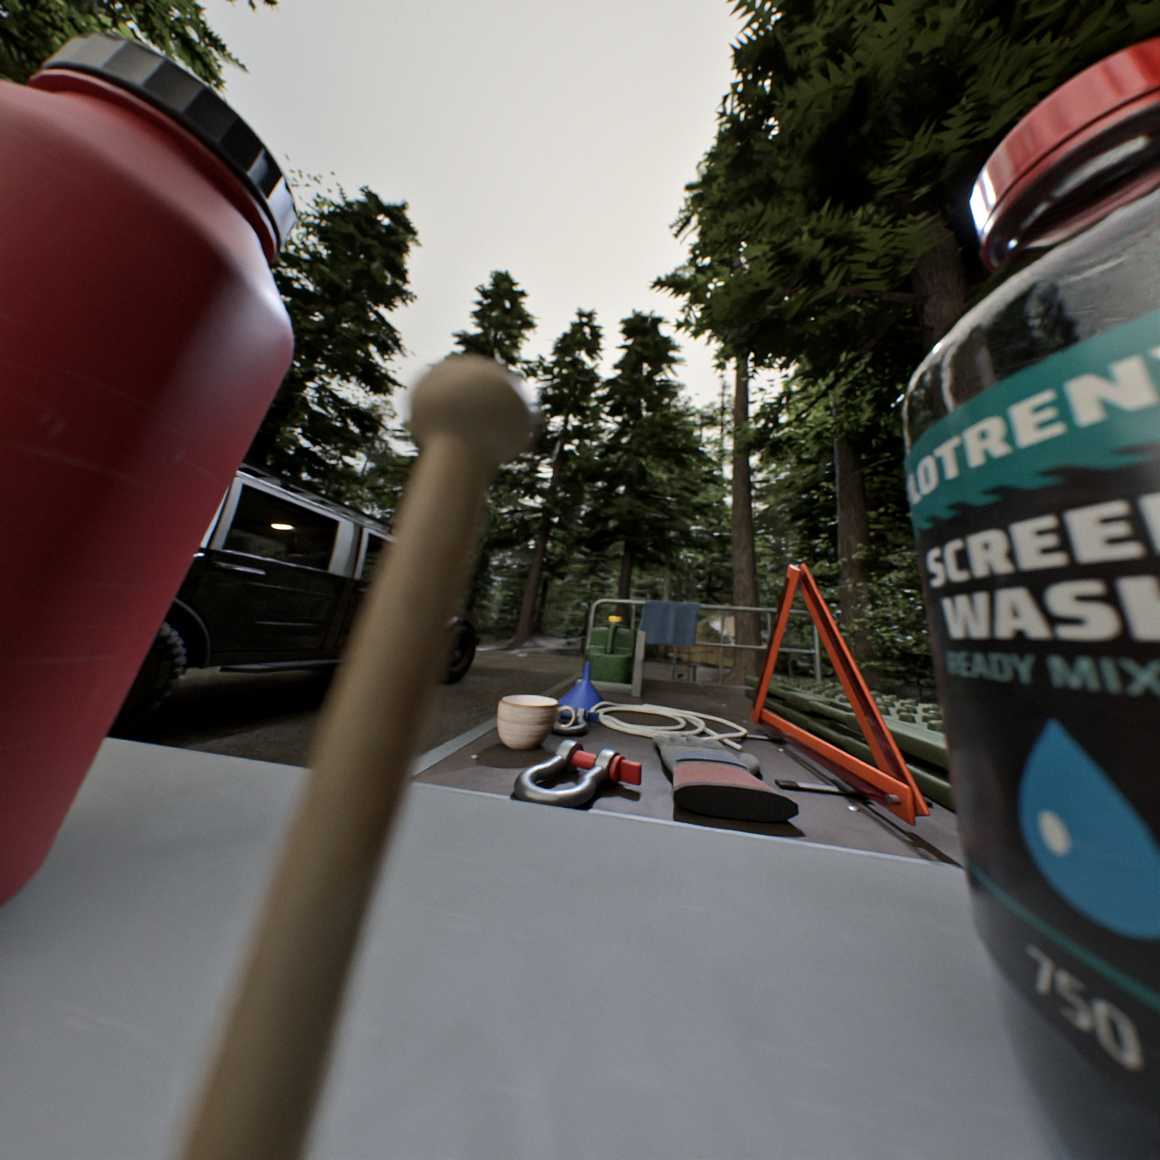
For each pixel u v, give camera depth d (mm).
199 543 95
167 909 72
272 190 107
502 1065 51
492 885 86
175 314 77
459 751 465
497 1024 56
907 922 85
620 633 1214
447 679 3831
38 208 63
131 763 136
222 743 1703
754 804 341
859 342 4107
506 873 91
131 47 85
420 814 116
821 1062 54
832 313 4641
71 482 65
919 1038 59
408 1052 52
